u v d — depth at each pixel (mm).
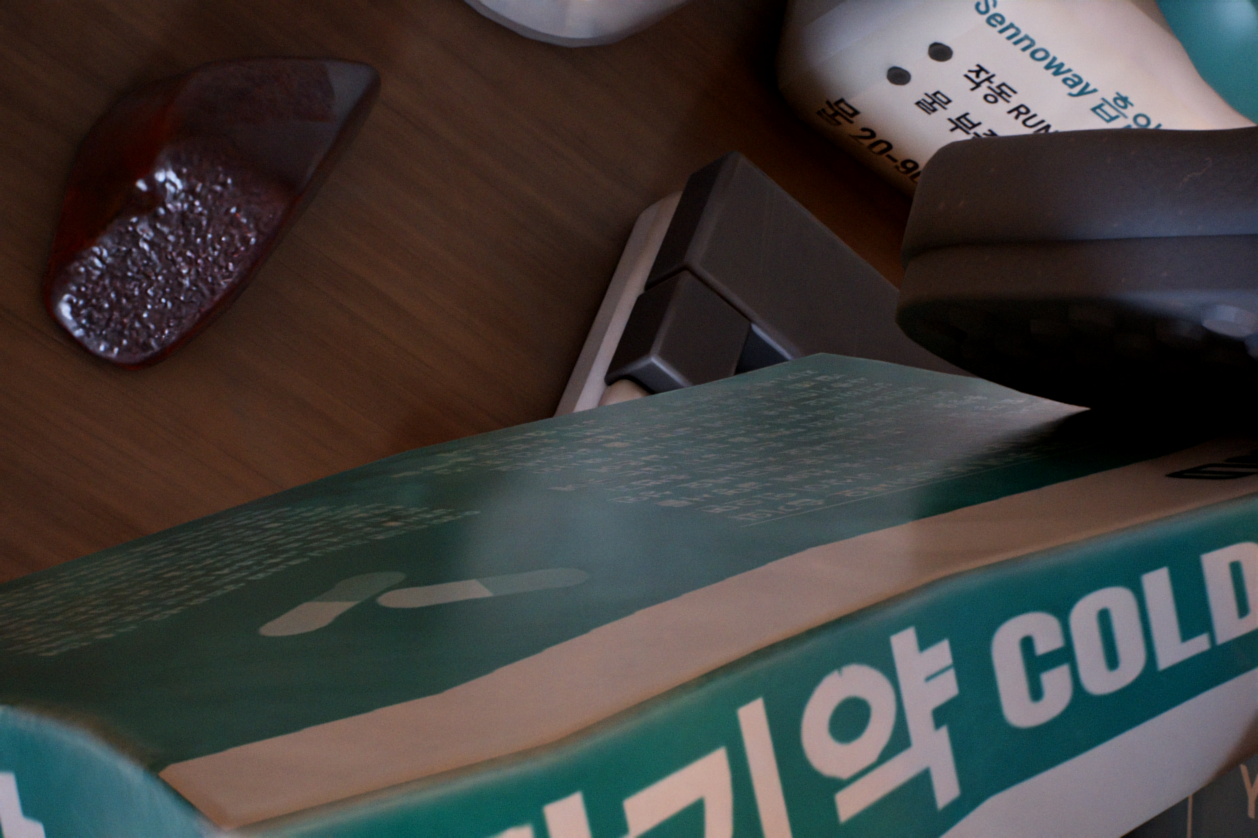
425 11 422
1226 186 117
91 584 122
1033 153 128
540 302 418
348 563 113
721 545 111
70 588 123
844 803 96
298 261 387
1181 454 123
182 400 365
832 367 171
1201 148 120
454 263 408
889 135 463
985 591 104
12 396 347
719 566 106
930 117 456
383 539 118
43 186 361
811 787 94
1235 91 445
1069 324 128
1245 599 113
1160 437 130
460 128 419
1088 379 138
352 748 80
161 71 381
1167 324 122
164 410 362
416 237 405
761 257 414
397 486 135
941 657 102
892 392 157
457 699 86
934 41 438
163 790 78
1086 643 107
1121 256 121
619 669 89
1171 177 120
